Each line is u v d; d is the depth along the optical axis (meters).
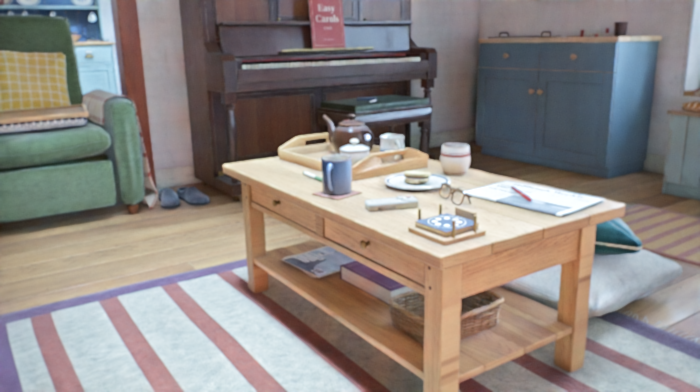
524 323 1.548
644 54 3.570
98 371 1.608
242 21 3.242
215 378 1.563
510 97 4.121
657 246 2.462
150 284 2.179
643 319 1.849
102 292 2.122
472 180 1.727
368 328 1.539
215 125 3.409
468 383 1.518
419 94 4.630
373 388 1.505
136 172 3.014
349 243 1.511
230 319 1.892
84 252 2.546
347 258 1.993
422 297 1.608
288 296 2.055
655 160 3.759
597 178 3.659
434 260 1.154
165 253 2.514
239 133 3.499
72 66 3.393
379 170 1.794
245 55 3.313
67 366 1.636
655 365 1.581
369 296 1.730
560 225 1.324
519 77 4.019
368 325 1.555
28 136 2.767
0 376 1.593
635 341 1.707
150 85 3.492
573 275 1.495
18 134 2.779
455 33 4.709
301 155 1.962
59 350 1.724
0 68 3.071
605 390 1.475
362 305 1.672
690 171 3.134
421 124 3.402
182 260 2.429
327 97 3.782
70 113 2.828
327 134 2.173
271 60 3.404
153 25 3.434
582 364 1.574
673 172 3.211
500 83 4.176
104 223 2.952
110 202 2.966
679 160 3.174
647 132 3.758
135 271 2.323
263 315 1.916
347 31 3.670
